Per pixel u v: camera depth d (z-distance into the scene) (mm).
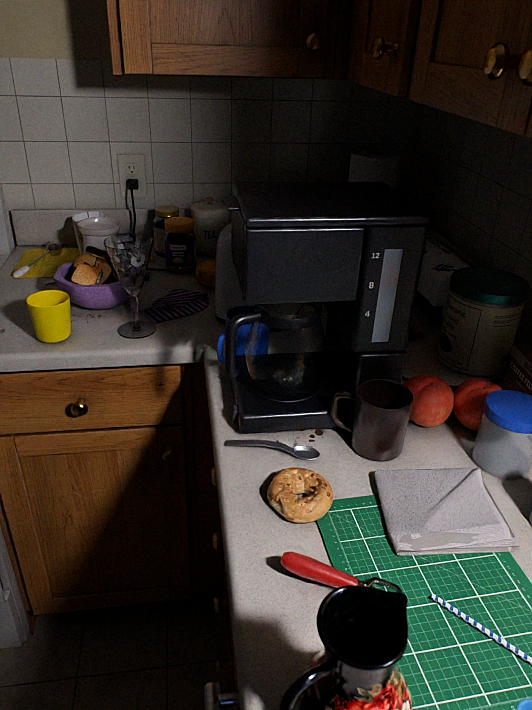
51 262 1465
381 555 677
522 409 781
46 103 1421
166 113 1473
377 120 1559
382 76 951
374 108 1542
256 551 680
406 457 839
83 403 1139
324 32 1143
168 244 1398
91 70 1399
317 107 1520
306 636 587
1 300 1263
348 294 768
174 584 1496
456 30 713
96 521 1353
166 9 1090
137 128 1481
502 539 693
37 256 1499
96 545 1393
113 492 1316
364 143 1586
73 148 1483
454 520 711
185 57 1130
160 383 1177
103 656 1498
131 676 1455
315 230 716
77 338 1123
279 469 808
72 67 1390
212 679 1454
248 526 714
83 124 1458
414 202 1632
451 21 725
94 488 1301
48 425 1189
